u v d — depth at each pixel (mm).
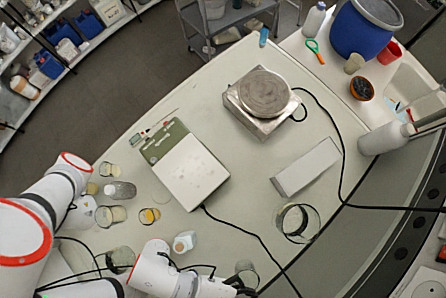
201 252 572
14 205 162
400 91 889
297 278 457
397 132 448
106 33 1745
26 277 116
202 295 370
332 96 685
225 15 1295
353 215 490
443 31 1123
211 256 568
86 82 1771
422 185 314
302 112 672
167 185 516
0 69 1036
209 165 526
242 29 1681
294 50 738
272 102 542
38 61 1363
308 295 364
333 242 468
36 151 1605
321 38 757
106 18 1643
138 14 1839
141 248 574
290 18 1909
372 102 681
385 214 370
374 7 506
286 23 1888
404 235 271
